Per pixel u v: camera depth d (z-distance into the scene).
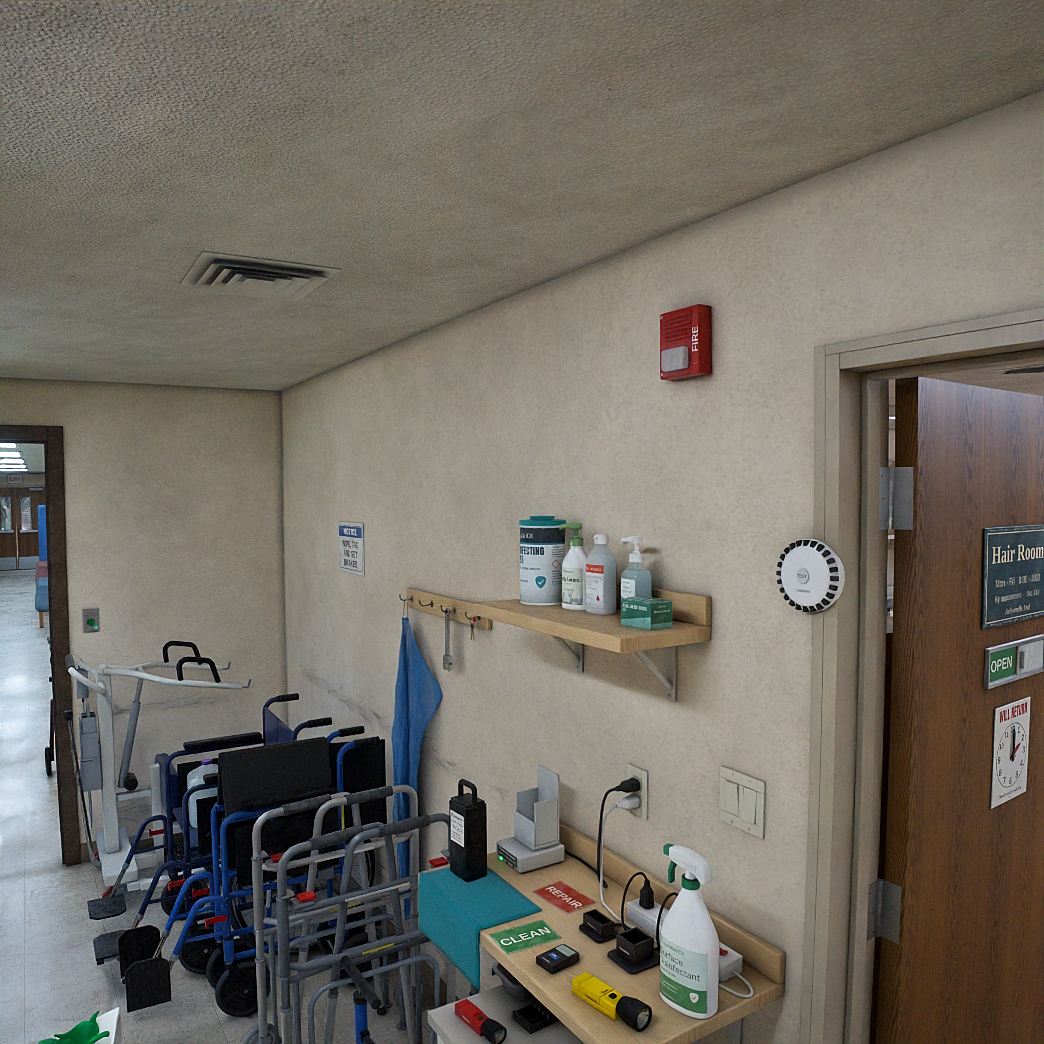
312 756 2.891
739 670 1.575
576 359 2.013
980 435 1.516
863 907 1.415
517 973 1.553
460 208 1.555
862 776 1.396
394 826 2.330
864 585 1.385
